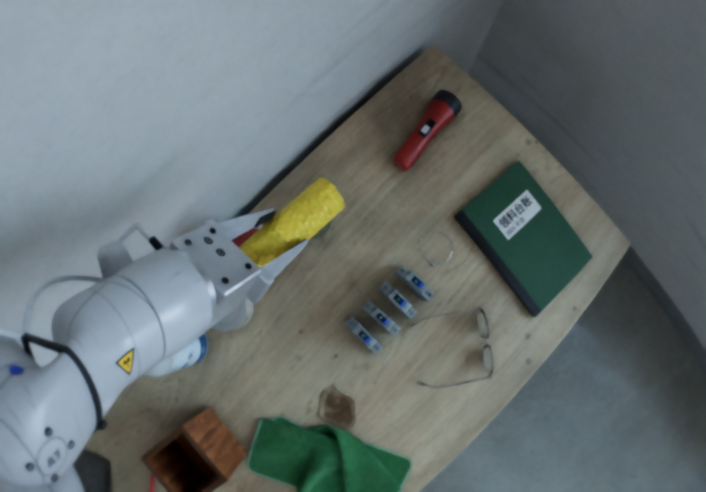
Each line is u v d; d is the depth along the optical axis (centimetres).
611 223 87.7
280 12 46.3
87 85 31.1
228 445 74.0
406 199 87.3
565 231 85.6
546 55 118.5
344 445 77.0
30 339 18.3
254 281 37.1
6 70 21.9
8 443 13.1
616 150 124.0
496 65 143.2
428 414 81.1
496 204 86.1
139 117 40.9
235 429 79.7
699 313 138.2
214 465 64.0
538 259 84.6
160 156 49.9
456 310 84.3
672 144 99.7
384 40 76.5
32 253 39.3
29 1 19.5
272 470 78.3
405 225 86.5
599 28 92.8
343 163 88.1
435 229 86.6
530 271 84.2
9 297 39.5
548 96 133.4
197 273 30.1
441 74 91.8
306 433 78.2
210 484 63.9
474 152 89.2
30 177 32.0
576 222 87.5
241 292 35.8
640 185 125.1
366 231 86.2
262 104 61.3
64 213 40.5
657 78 88.3
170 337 26.9
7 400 14.0
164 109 43.6
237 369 81.6
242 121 60.5
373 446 79.7
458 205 87.4
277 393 81.1
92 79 31.1
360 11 60.6
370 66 81.9
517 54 129.3
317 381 81.7
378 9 64.2
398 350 82.9
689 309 143.4
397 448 79.9
